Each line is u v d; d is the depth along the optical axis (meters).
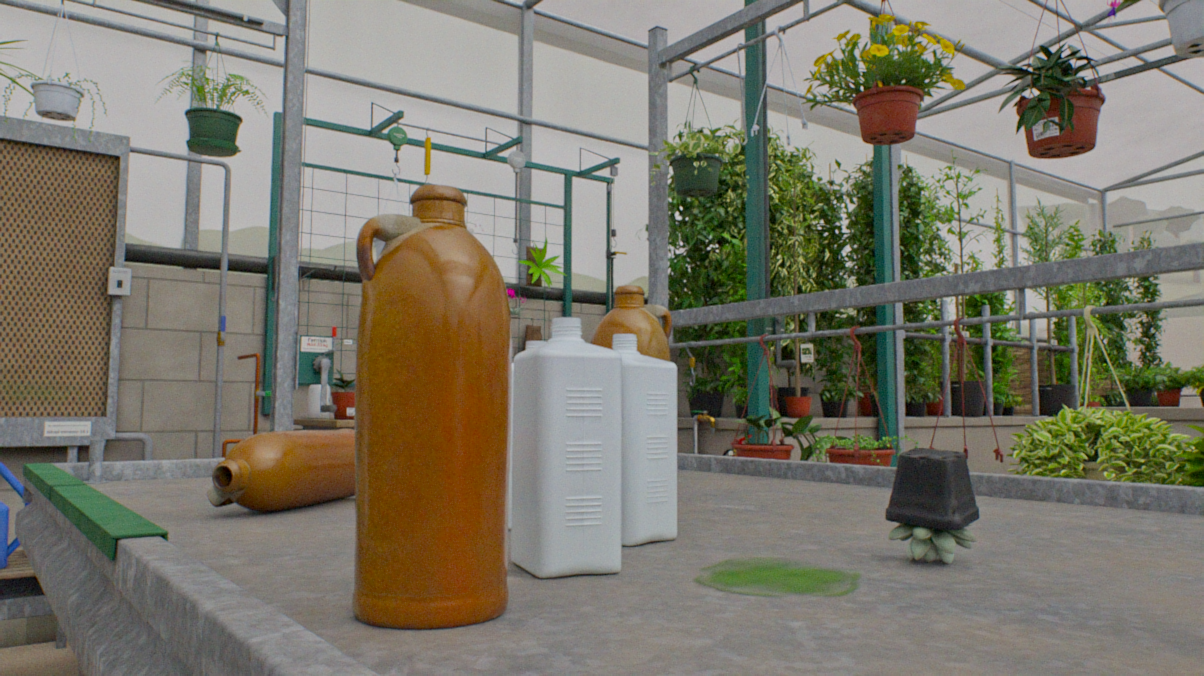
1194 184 8.011
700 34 2.295
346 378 3.902
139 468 1.595
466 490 0.540
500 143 4.222
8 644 3.109
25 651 3.059
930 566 0.745
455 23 4.467
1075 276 1.488
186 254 3.540
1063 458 1.394
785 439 4.278
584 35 4.955
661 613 0.571
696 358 4.784
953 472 0.738
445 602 0.529
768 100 5.837
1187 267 1.353
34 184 3.163
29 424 3.074
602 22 4.971
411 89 4.296
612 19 4.955
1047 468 1.410
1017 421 5.535
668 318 1.074
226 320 3.618
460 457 0.539
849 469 1.553
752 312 2.089
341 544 0.854
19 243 3.125
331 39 4.072
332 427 3.381
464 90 4.472
